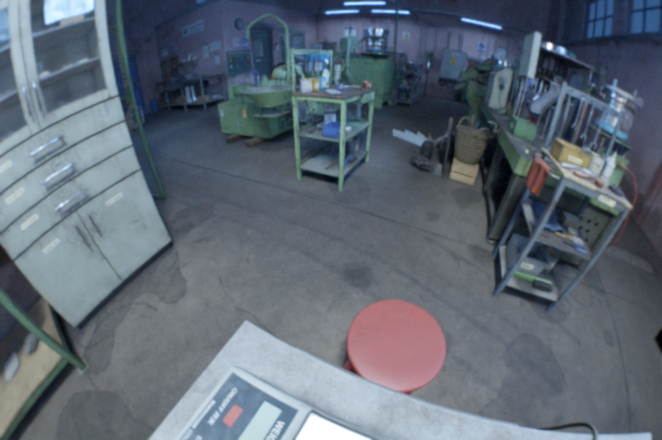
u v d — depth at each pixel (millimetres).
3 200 429
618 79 2083
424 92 7213
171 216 1805
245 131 3102
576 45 3451
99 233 939
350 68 4681
